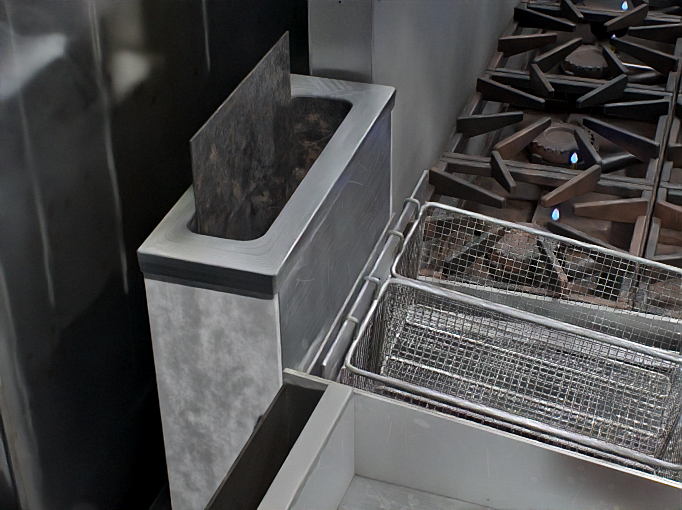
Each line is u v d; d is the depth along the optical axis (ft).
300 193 3.773
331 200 3.824
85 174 3.684
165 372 3.757
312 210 3.689
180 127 4.304
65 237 3.627
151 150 4.105
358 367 3.929
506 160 5.663
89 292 3.833
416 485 3.522
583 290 5.939
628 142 5.720
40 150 3.409
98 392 4.009
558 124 6.111
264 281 3.428
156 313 3.637
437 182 5.453
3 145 3.223
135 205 4.053
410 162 5.250
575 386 4.703
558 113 7.504
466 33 5.983
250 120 3.984
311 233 3.675
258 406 3.711
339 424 3.336
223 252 3.503
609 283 5.985
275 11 5.041
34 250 3.465
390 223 4.591
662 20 7.013
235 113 3.845
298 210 3.690
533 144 5.964
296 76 4.472
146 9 3.902
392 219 4.612
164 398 3.819
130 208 4.020
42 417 3.667
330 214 3.861
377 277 4.023
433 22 5.248
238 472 3.245
